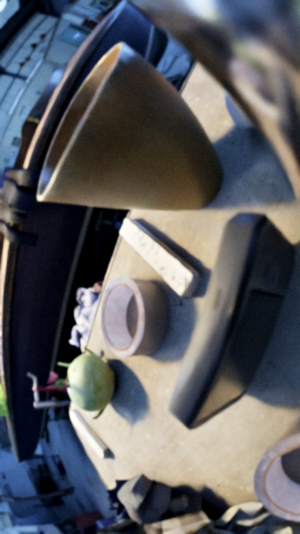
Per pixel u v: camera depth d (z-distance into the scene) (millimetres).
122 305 302
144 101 96
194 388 102
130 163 120
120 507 165
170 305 243
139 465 242
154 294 242
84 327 685
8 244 730
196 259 222
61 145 191
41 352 1117
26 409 1216
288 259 127
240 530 85
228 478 141
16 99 5074
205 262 213
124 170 123
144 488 153
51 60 5004
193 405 100
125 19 655
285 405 127
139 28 806
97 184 127
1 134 5925
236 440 151
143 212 306
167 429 217
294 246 144
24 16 2525
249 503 103
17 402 1107
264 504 80
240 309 93
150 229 288
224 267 99
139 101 94
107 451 302
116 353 252
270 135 55
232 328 94
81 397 259
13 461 2971
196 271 216
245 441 144
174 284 220
